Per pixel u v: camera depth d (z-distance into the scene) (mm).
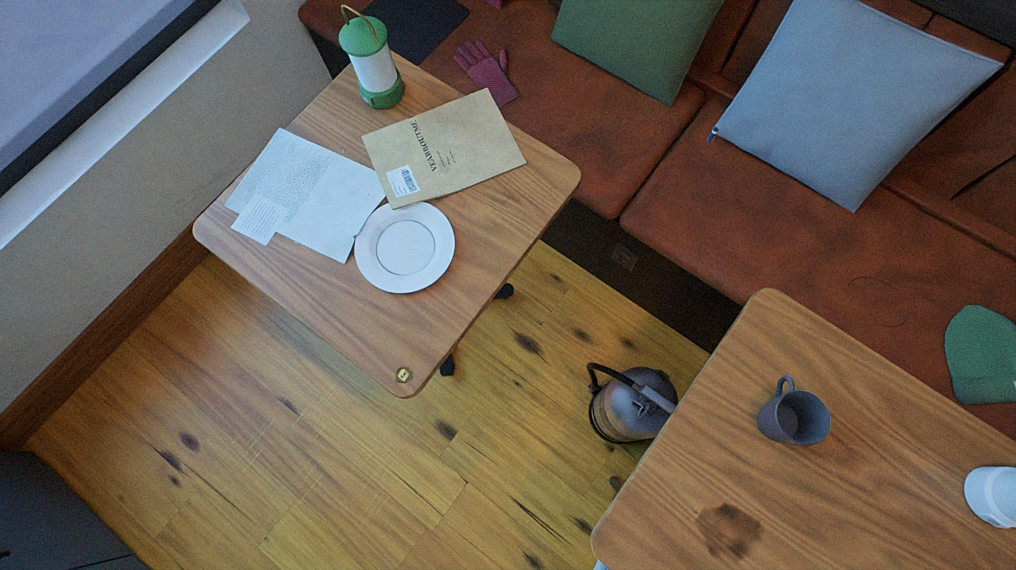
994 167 1218
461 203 1096
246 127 1726
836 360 973
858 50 1089
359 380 1743
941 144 1230
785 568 873
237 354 1784
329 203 1101
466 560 1570
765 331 993
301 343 1788
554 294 1809
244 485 1656
